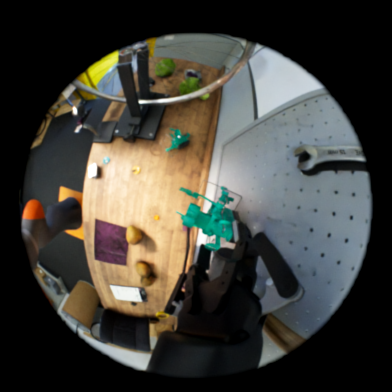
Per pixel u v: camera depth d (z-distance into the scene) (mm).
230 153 316
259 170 200
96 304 986
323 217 80
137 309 557
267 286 52
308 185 104
